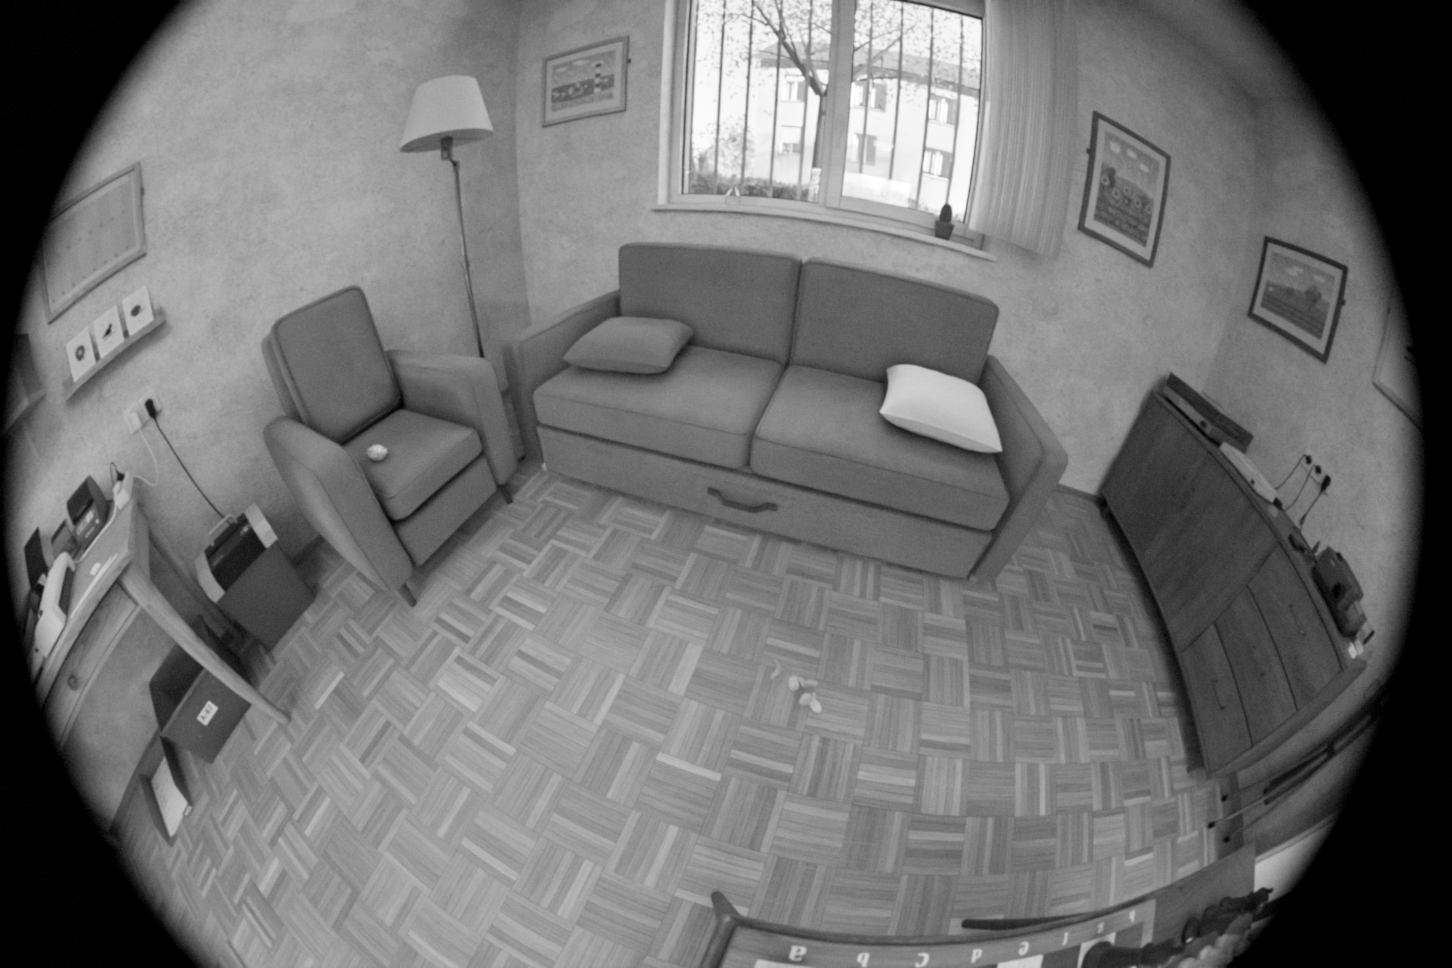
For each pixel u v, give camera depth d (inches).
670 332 56.14
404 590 39.02
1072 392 55.68
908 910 18.15
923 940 4.83
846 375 62.26
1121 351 46.93
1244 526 20.88
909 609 45.49
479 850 21.23
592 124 56.50
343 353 36.76
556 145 60.52
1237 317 26.77
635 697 36.25
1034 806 23.30
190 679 16.89
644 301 66.37
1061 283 46.79
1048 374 56.27
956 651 40.17
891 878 21.09
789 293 58.21
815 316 58.82
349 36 17.33
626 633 42.23
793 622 44.31
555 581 47.12
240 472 30.61
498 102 51.62
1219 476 27.18
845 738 33.03
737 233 63.20
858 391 55.36
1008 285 51.43
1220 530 25.71
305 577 40.35
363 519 30.59
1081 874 14.79
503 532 52.93
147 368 12.80
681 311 65.65
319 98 20.73
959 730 32.24
